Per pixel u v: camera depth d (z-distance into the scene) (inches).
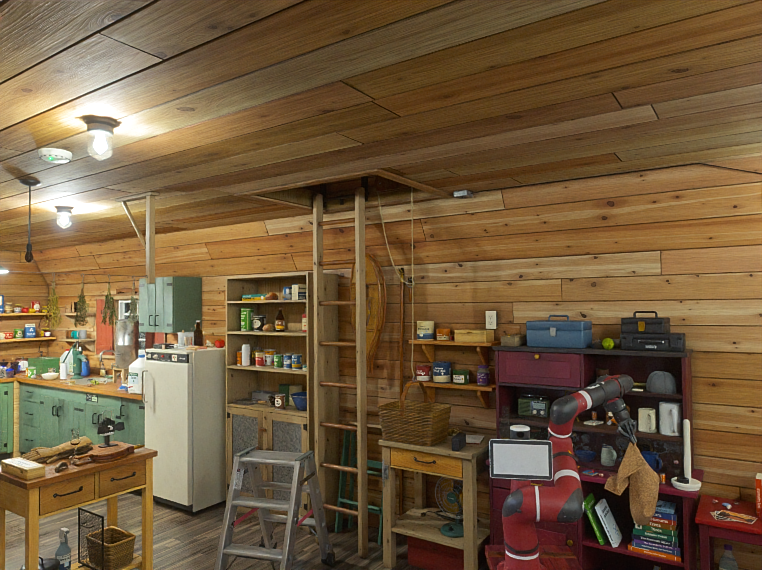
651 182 115.05
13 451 234.96
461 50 59.47
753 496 109.96
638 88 70.54
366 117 80.43
